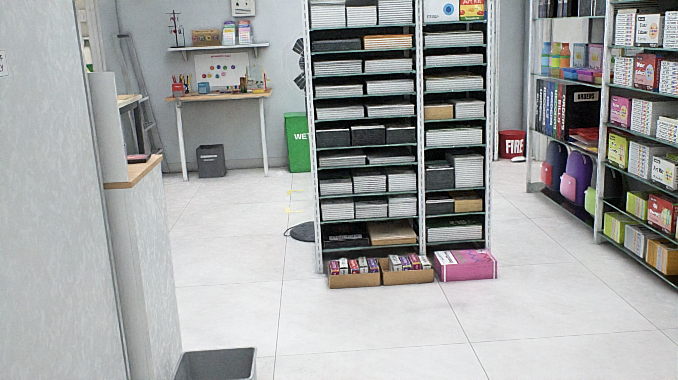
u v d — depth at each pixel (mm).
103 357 1585
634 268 3298
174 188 5483
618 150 3388
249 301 3117
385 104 3329
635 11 3155
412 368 2442
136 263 1800
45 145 1314
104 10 5394
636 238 3263
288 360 2544
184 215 4651
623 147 3330
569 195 4154
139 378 1886
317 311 2972
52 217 1328
